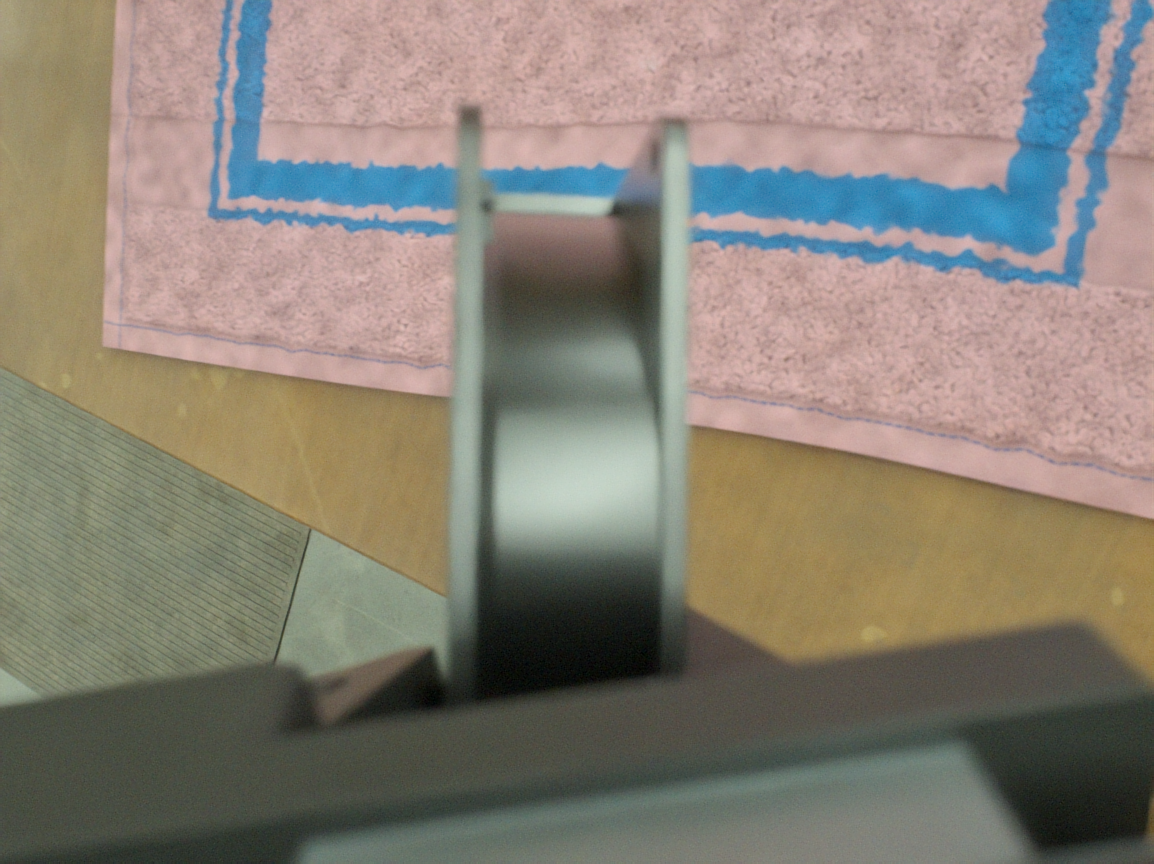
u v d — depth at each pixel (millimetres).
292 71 310
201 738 59
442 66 287
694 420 267
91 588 1662
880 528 253
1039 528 237
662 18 259
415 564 315
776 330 255
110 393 365
